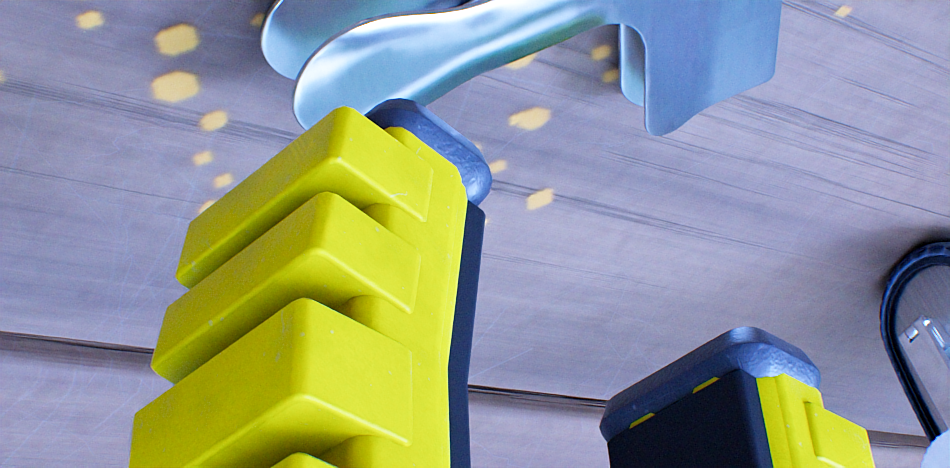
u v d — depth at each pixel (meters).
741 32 0.242
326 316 0.140
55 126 0.213
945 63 0.282
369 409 0.138
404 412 0.141
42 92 0.208
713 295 0.313
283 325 0.139
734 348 0.186
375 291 0.146
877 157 0.297
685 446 0.186
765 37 0.245
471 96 0.241
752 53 0.247
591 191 0.271
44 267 0.234
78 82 0.209
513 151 0.255
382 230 0.150
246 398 0.139
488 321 0.290
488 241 0.271
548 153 0.259
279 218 0.156
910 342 0.321
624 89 0.248
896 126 0.292
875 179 0.303
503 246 0.274
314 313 0.139
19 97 0.207
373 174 0.153
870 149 0.294
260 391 0.137
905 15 0.267
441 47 0.209
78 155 0.219
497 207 0.264
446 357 0.150
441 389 0.147
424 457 0.141
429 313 0.150
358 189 0.153
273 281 0.146
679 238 0.293
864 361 0.361
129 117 0.217
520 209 0.267
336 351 0.138
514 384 0.310
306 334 0.137
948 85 0.288
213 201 0.237
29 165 0.217
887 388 0.377
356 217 0.148
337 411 0.136
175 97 0.217
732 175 0.284
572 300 0.295
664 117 0.246
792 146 0.284
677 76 0.241
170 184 0.230
